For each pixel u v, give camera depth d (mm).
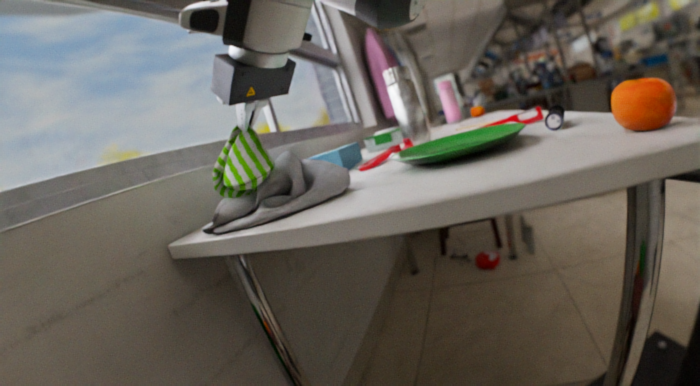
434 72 12442
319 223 250
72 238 261
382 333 1054
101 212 305
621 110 180
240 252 302
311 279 734
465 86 13232
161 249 380
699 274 539
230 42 235
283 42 246
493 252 1284
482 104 3450
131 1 459
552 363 605
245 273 400
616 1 5013
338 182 340
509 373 647
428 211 209
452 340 881
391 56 2021
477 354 772
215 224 322
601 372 492
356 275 992
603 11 5954
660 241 171
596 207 1296
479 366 722
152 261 361
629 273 201
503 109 3063
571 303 782
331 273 836
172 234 405
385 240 1378
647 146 138
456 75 13162
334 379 706
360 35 1950
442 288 1222
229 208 321
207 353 398
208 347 404
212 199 498
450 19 5321
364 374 859
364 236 236
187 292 402
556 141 250
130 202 349
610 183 148
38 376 178
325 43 1592
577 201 1469
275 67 274
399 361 871
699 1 3015
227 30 222
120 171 420
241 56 255
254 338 502
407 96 607
